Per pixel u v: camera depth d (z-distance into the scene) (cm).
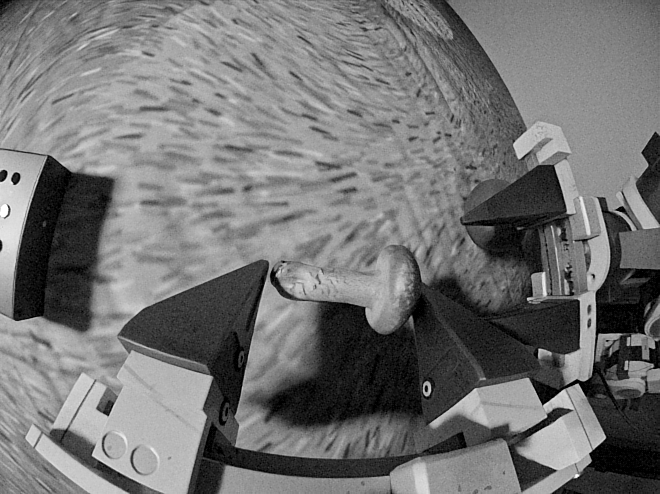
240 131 11.9
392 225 15.9
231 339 5.5
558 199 8.1
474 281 19.9
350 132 15.3
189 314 5.2
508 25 31.4
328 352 12.7
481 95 29.2
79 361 6.6
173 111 10.2
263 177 12.3
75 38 6.1
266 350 11.3
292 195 12.9
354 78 16.4
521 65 35.0
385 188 16.0
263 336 11.3
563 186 8.5
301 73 14.2
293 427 11.1
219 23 11.6
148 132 9.5
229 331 5.1
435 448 5.2
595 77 21.2
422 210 17.5
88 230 7.8
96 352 7.2
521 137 11.1
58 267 6.7
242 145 11.9
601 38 14.9
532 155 10.8
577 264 8.6
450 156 20.6
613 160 25.4
